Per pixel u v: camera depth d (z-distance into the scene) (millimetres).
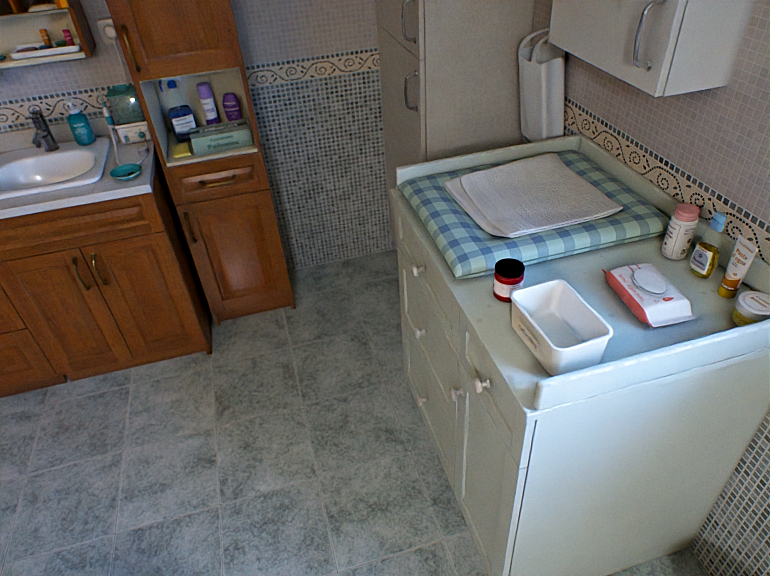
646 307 1145
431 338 1660
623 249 1380
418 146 2102
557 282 1169
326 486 1922
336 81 2400
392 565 1700
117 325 2224
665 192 1446
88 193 1871
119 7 1742
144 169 1990
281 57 2282
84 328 2188
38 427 2199
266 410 2199
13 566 1767
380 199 2811
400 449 2021
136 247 2043
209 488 1943
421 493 1881
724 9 1088
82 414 2238
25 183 2099
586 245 1353
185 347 2440
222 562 1738
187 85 2242
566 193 1517
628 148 1564
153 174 2010
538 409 1006
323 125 2501
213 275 2413
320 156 2585
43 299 2068
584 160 1651
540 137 1864
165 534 1820
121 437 2137
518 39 1922
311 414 2170
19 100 2117
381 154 2664
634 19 1177
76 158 2121
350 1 2227
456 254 1325
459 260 1309
